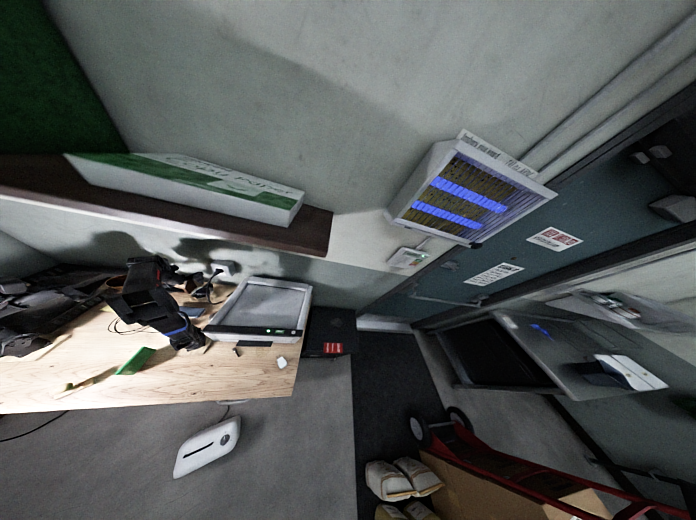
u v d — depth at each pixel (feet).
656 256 2.486
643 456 3.952
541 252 2.643
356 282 2.964
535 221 2.088
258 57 0.856
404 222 1.417
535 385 3.551
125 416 2.581
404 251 2.104
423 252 2.189
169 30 0.784
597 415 4.640
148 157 0.898
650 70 0.925
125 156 0.813
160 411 2.730
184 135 1.122
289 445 2.882
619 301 3.231
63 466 2.122
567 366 3.488
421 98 0.998
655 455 3.842
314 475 2.706
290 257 2.298
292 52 0.845
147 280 1.327
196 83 0.926
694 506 1.290
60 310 1.885
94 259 2.235
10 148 0.746
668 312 3.323
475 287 3.685
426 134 1.149
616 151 1.238
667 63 0.905
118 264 2.343
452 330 5.650
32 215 1.628
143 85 0.928
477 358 4.697
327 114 1.049
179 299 2.426
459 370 4.811
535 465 2.565
